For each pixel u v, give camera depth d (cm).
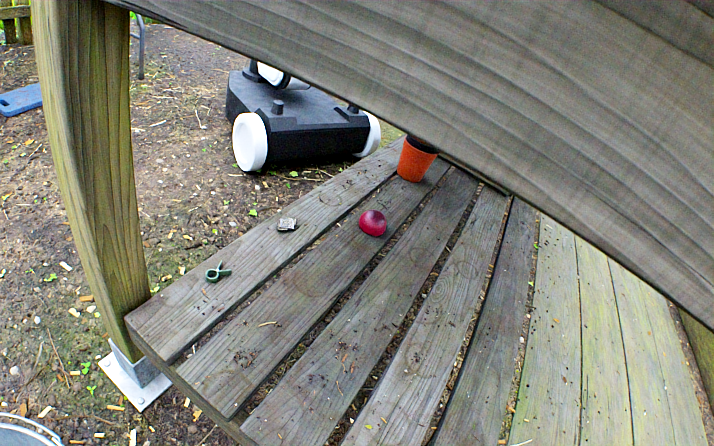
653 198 8.7
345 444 39.0
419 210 136.2
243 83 138.7
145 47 192.4
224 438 56.2
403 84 11.2
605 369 98.8
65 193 31.7
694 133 7.3
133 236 38.9
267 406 39.8
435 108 11.1
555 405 82.8
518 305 69.2
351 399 43.9
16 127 97.9
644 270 9.7
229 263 54.8
